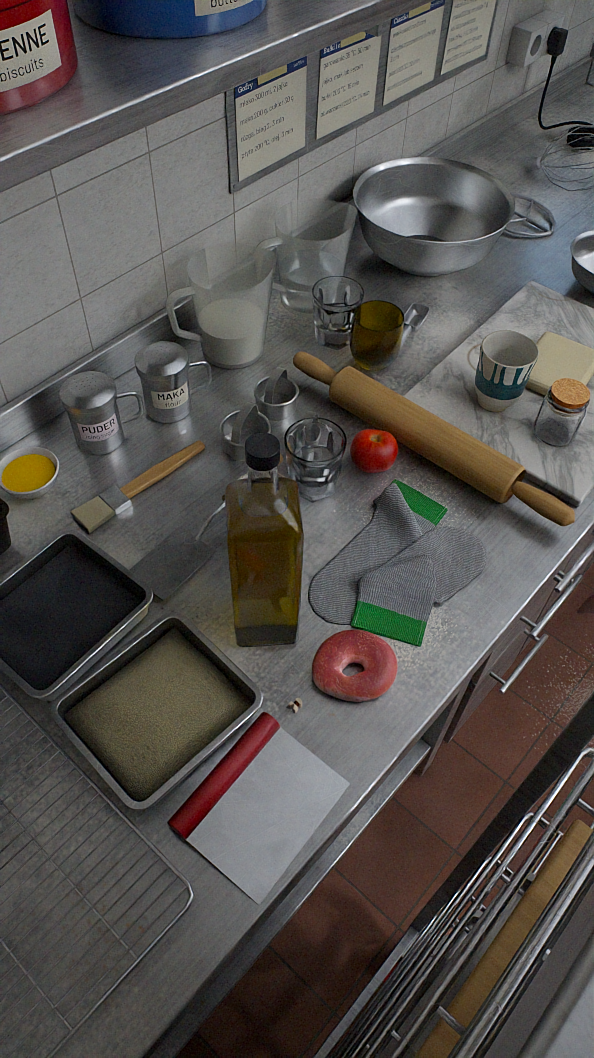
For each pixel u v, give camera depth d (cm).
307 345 122.1
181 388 107.0
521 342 107.5
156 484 104.0
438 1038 51.6
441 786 169.7
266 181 119.6
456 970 39.0
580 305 127.4
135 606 89.8
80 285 103.0
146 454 107.3
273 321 125.6
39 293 98.6
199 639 85.5
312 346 122.0
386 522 100.0
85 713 81.8
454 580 95.0
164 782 77.4
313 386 116.3
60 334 105.2
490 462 100.0
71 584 91.2
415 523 97.9
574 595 200.9
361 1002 132.3
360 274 134.0
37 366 105.3
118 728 80.6
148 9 65.8
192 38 68.1
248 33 69.0
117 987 68.1
